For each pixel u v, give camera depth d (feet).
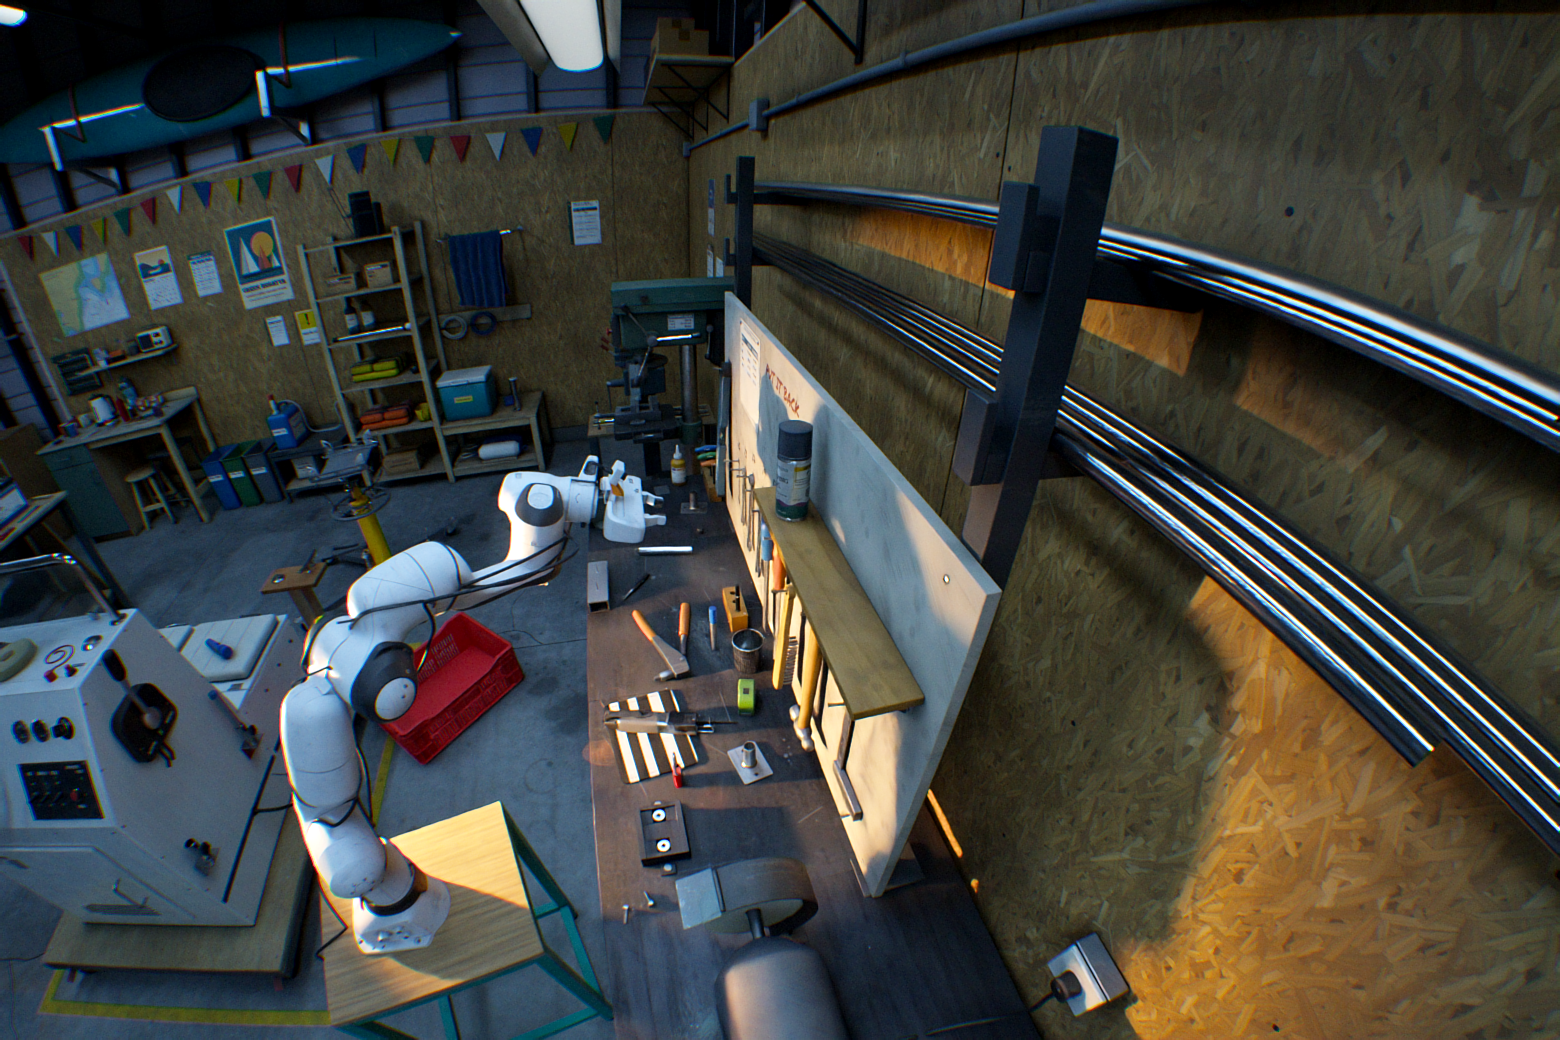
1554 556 0.605
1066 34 1.499
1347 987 0.958
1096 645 1.991
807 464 2.710
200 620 7.772
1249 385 1.256
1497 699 0.653
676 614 4.935
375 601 2.207
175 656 3.703
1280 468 1.207
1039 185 1.132
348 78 7.308
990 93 1.969
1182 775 1.602
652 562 5.515
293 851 4.570
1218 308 1.296
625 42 9.384
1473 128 0.576
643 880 3.012
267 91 6.427
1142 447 1.423
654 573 5.378
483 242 10.044
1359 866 0.991
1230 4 0.945
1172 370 1.498
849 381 4.052
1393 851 0.909
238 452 10.789
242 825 4.125
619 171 10.785
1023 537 2.370
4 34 4.082
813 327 4.647
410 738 6.072
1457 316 0.720
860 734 2.750
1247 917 1.312
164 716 3.333
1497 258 0.615
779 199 4.249
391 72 8.180
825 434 2.697
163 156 7.041
